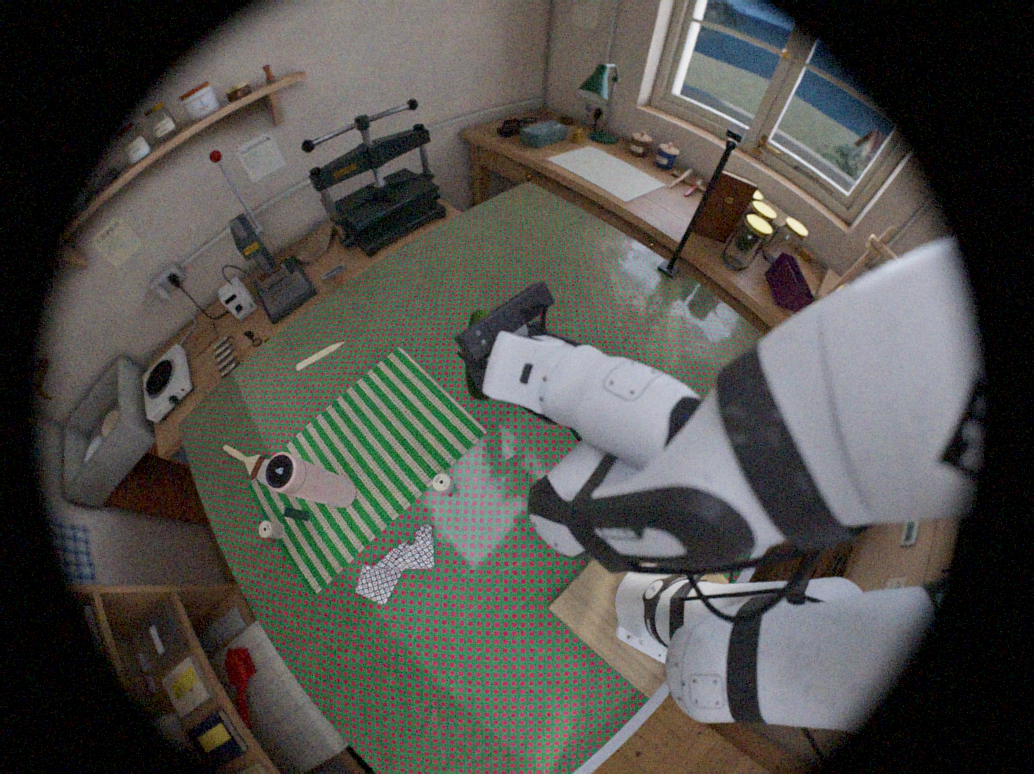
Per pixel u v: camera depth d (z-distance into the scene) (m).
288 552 0.556
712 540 0.128
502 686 0.470
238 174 0.770
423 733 0.424
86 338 0.621
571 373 0.280
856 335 0.074
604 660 0.488
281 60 0.574
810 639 0.142
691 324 0.807
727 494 0.124
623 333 0.787
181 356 0.848
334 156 0.985
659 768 0.884
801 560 0.975
